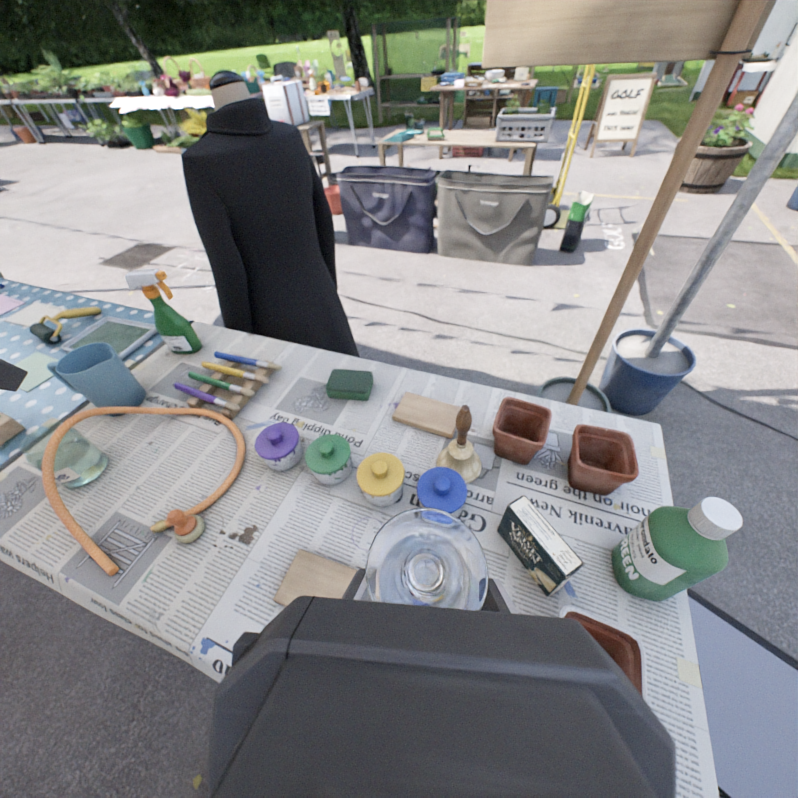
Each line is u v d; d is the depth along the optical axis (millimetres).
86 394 721
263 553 554
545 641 98
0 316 1105
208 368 832
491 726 74
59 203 4259
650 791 63
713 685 818
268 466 655
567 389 1451
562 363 1835
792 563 1131
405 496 608
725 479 1342
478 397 759
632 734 85
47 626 1122
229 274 1025
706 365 1768
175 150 5794
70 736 939
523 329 2052
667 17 675
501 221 2412
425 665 90
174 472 668
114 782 876
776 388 1639
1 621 1139
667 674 428
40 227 3707
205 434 728
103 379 712
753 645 865
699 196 3312
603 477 537
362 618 105
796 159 3586
